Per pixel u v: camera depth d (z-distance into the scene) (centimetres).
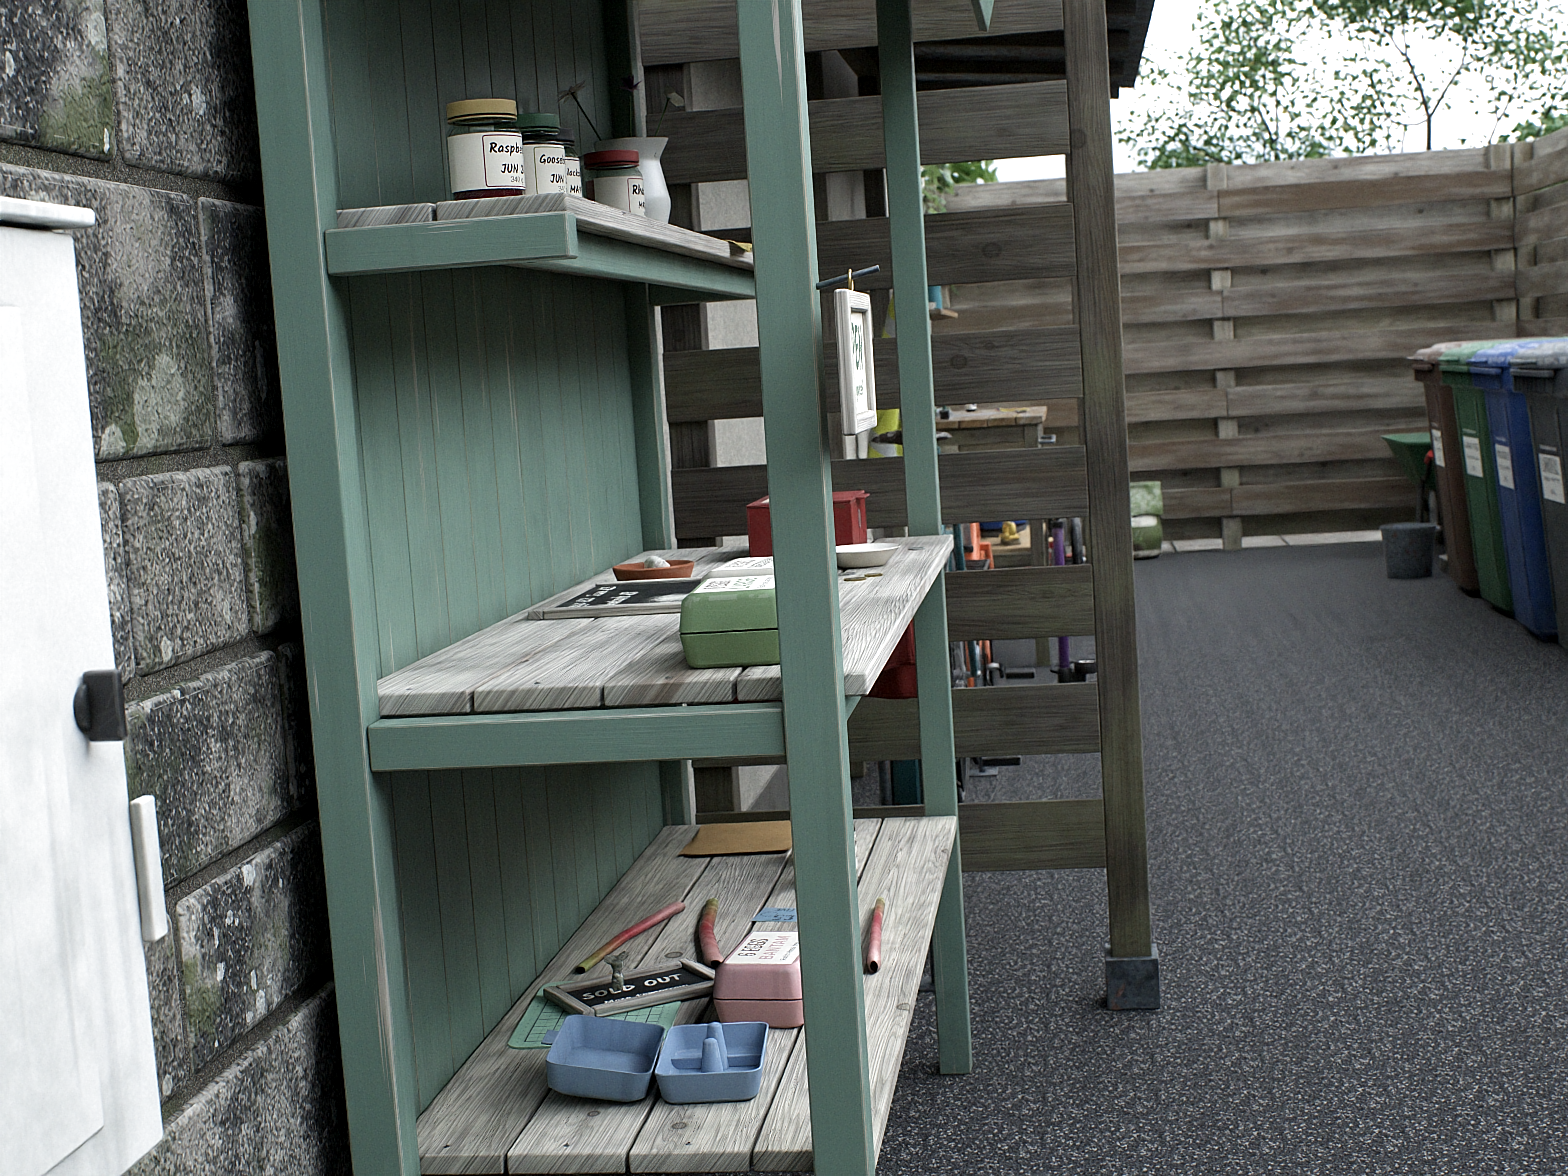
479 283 245.3
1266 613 857.4
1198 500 1117.4
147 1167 160.1
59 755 107.4
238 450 187.2
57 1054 105.4
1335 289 1095.6
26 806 103.7
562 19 293.3
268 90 182.4
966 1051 331.9
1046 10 342.3
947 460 352.8
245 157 190.4
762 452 496.7
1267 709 638.1
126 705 161.9
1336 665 712.8
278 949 189.1
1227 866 452.2
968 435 750.1
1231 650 762.8
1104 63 343.0
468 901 228.6
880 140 348.3
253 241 191.3
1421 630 780.9
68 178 156.3
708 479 358.6
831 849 183.2
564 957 261.5
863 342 188.2
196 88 180.2
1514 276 1082.7
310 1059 194.3
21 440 105.1
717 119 351.5
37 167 152.7
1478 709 614.6
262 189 195.3
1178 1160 291.6
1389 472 1113.9
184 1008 170.2
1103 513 351.3
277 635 194.1
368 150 208.1
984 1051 342.9
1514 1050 326.0
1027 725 356.0
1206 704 653.9
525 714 189.0
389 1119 191.7
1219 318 1107.4
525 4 273.1
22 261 106.6
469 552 235.8
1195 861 458.4
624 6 320.7
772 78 176.5
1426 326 1102.9
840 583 262.0
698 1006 237.7
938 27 345.0
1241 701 655.1
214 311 182.2
